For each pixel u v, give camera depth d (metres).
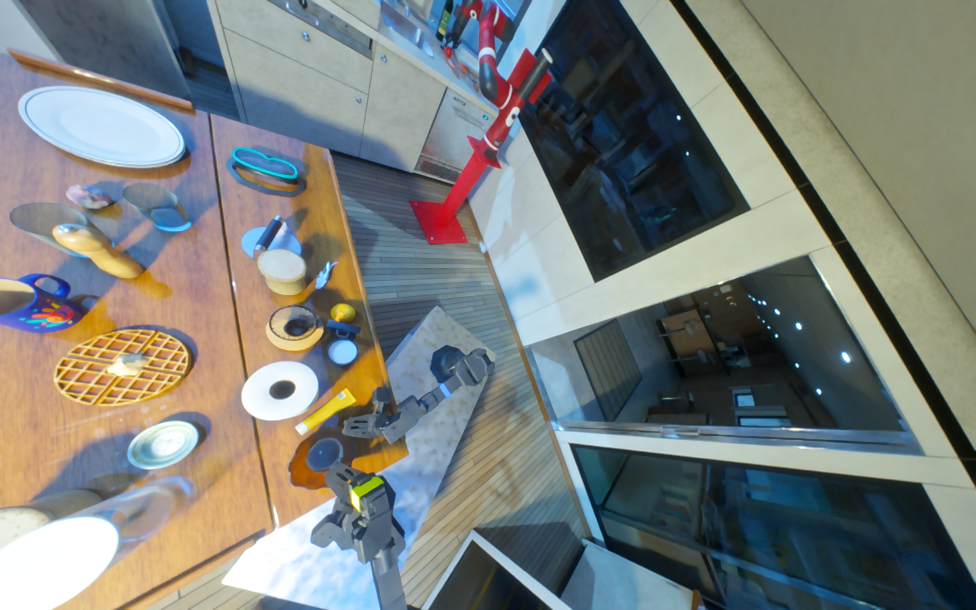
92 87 0.554
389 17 1.362
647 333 5.151
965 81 0.430
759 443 1.118
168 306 0.520
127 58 0.806
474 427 1.683
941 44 0.435
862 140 0.719
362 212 1.708
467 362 0.685
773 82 0.897
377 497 0.450
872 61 0.571
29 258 0.423
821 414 2.678
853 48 0.598
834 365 1.501
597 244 3.628
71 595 0.249
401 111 1.555
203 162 0.652
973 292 0.617
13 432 0.361
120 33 0.763
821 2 0.612
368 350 0.777
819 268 0.893
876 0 0.496
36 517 0.303
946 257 0.645
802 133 0.868
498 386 1.953
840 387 1.612
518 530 1.611
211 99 1.318
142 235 0.530
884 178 0.713
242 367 0.566
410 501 0.806
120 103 0.563
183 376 0.495
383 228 1.776
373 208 1.780
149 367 0.467
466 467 1.541
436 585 1.192
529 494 1.773
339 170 1.704
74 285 0.447
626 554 2.012
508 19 1.208
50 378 0.398
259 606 0.825
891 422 1.047
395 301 1.636
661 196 4.560
